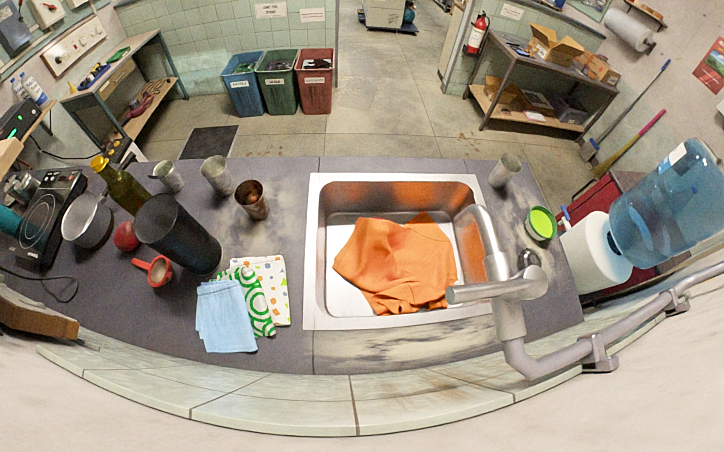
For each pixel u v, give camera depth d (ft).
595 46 5.520
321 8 5.336
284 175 2.124
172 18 4.791
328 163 2.229
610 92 5.174
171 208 1.330
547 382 0.529
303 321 1.466
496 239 0.752
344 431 0.472
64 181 1.637
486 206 2.077
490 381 0.723
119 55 3.986
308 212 1.928
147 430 0.299
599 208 2.802
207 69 6.397
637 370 0.346
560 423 0.306
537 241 1.894
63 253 1.408
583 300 2.274
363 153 5.998
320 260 1.952
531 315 1.524
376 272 2.163
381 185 2.201
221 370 1.097
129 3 3.976
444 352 1.393
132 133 4.744
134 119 5.049
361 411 0.600
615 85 5.215
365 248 2.093
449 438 0.402
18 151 0.381
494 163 2.387
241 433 0.430
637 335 0.570
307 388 0.913
